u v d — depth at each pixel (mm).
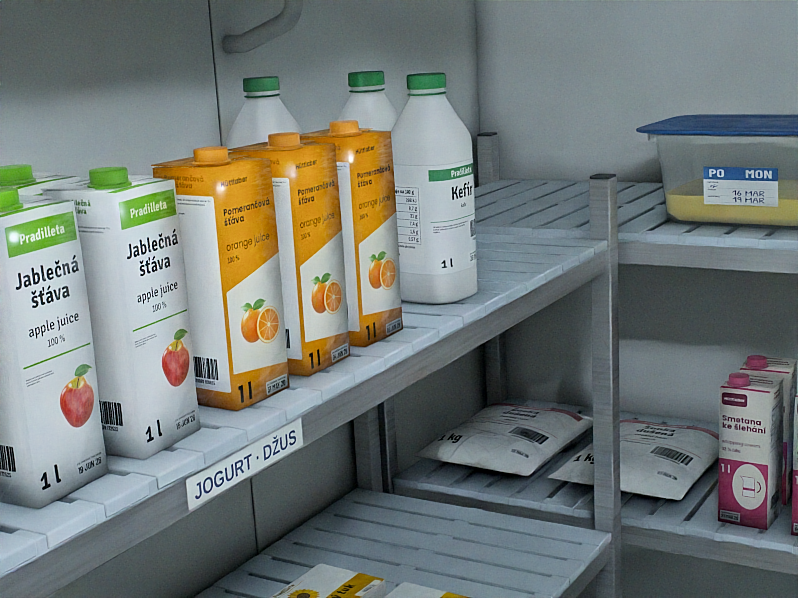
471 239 1338
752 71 1980
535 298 1441
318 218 1083
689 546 1732
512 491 1883
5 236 783
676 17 2022
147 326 899
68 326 838
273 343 1037
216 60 1583
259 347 1022
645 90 2077
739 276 2070
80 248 844
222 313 989
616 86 2101
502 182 2181
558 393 2297
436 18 2077
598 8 2085
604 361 1670
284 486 1789
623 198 1942
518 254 1562
